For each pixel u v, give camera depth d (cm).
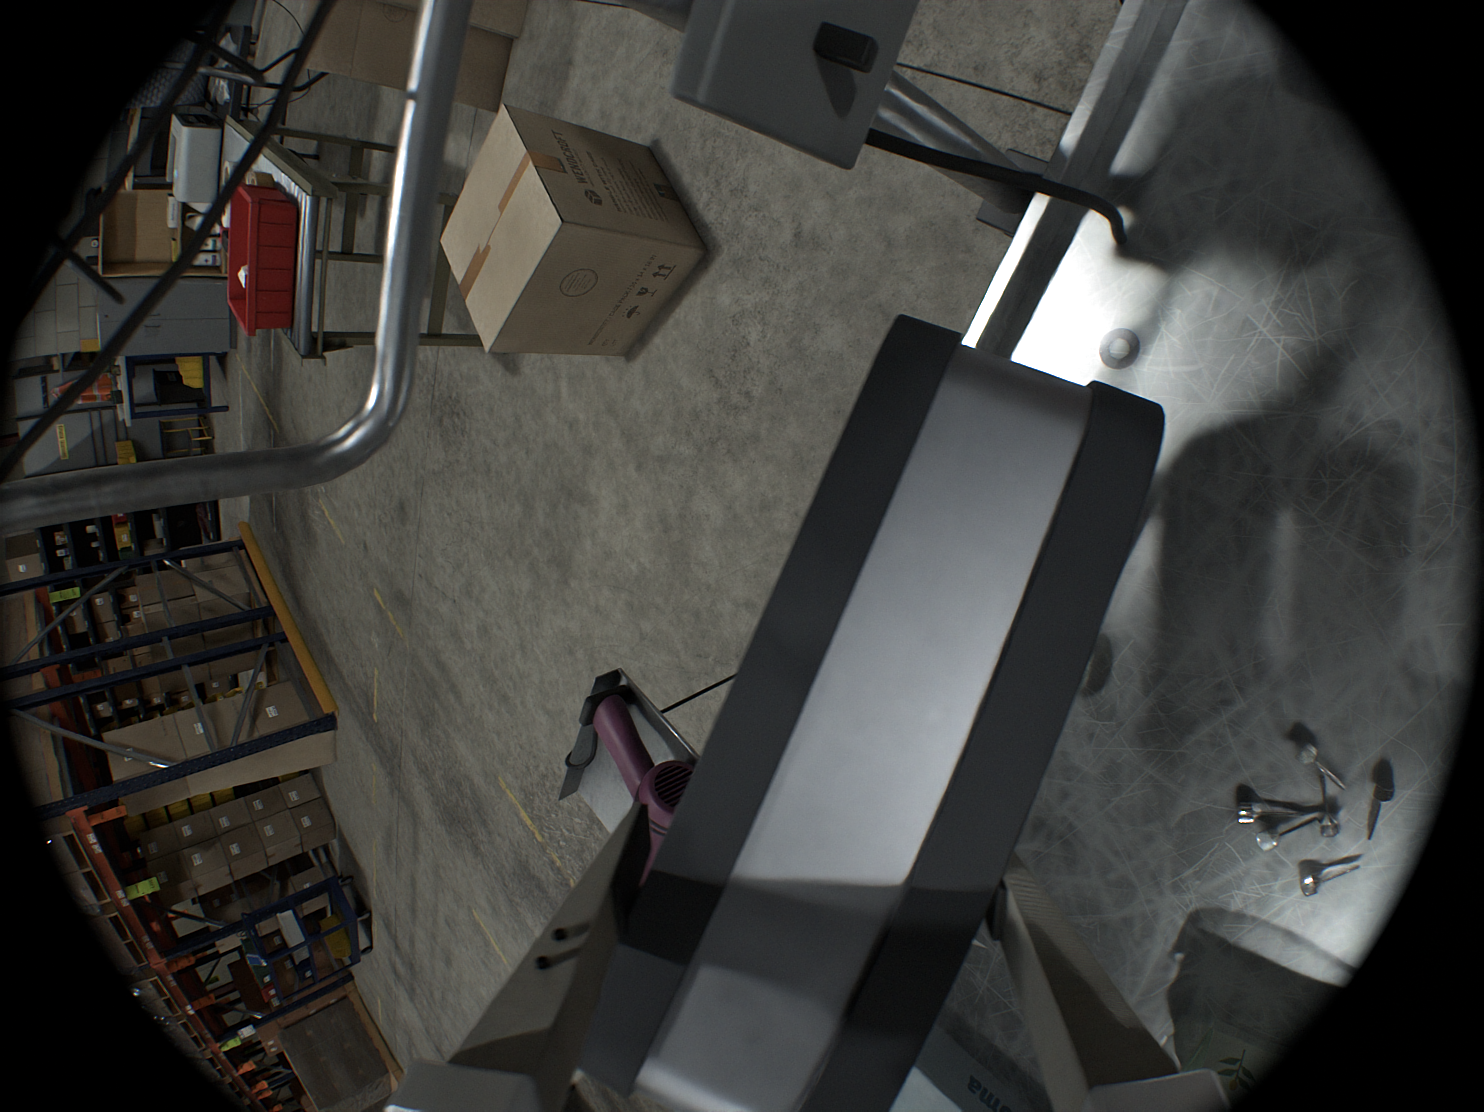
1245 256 31.8
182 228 459.6
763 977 14.4
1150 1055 9.1
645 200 148.4
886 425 16.1
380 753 417.7
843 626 15.6
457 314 242.4
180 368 548.1
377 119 266.0
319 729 476.2
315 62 164.3
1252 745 35.6
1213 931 38.3
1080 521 14.9
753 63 19.1
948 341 16.6
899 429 16.0
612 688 79.3
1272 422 32.5
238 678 848.3
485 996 383.1
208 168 222.4
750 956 14.5
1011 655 14.6
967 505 15.6
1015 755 14.2
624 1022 14.4
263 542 554.4
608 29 164.2
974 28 105.8
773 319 147.1
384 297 18.5
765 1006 14.2
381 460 319.3
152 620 523.7
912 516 15.8
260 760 465.2
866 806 14.7
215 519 739.7
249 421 518.2
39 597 471.8
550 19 179.0
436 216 241.8
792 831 14.9
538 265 133.5
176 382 608.1
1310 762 32.7
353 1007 730.6
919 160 26.8
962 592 15.3
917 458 16.0
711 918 14.7
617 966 14.7
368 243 289.8
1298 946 34.6
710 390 163.8
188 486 17.0
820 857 14.7
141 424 635.4
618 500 196.8
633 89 162.3
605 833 238.7
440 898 397.0
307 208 147.7
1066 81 98.4
